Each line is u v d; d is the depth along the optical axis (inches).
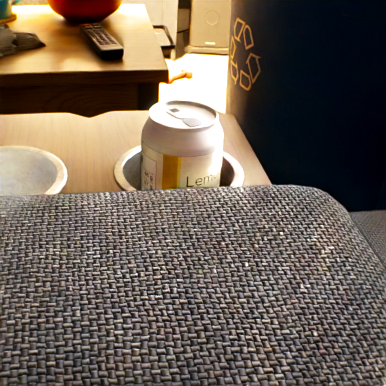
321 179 40.98
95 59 38.44
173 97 79.88
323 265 9.34
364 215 23.55
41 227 9.74
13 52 38.66
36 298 8.00
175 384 6.81
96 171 17.46
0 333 7.35
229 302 8.24
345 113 37.51
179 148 15.88
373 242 21.46
